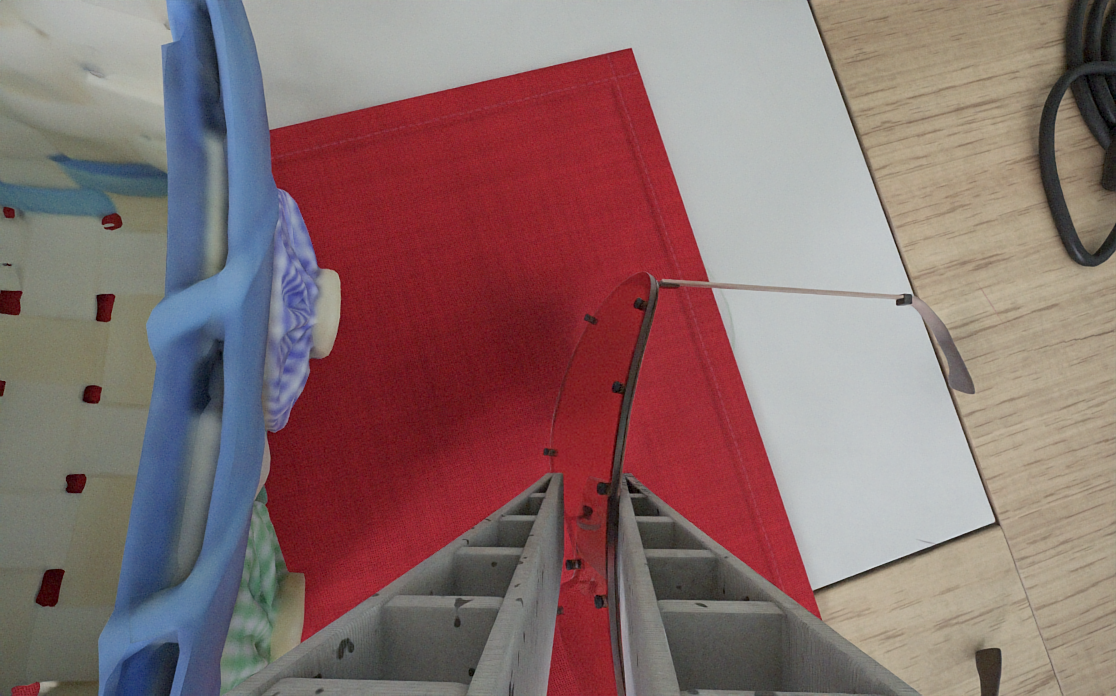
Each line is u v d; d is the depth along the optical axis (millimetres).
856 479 181
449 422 167
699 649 56
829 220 190
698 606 57
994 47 205
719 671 56
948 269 193
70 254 158
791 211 189
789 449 180
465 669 57
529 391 171
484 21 186
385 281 170
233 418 57
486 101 180
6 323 154
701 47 193
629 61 186
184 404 57
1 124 127
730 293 184
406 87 181
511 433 169
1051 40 207
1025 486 186
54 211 154
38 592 146
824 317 186
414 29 183
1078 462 189
